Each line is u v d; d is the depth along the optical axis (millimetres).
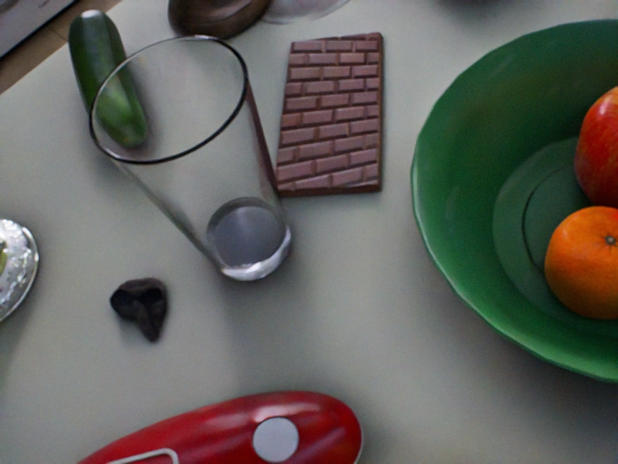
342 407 346
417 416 363
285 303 418
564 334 345
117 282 454
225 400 369
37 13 1816
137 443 351
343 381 383
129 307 429
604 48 401
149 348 421
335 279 419
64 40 1864
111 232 478
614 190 358
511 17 507
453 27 514
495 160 413
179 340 420
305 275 426
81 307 449
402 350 385
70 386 419
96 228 483
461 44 503
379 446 359
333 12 553
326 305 411
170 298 438
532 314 357
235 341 411
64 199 506
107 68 512
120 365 419
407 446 356
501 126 413
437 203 371
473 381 367
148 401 402
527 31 496
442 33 513
